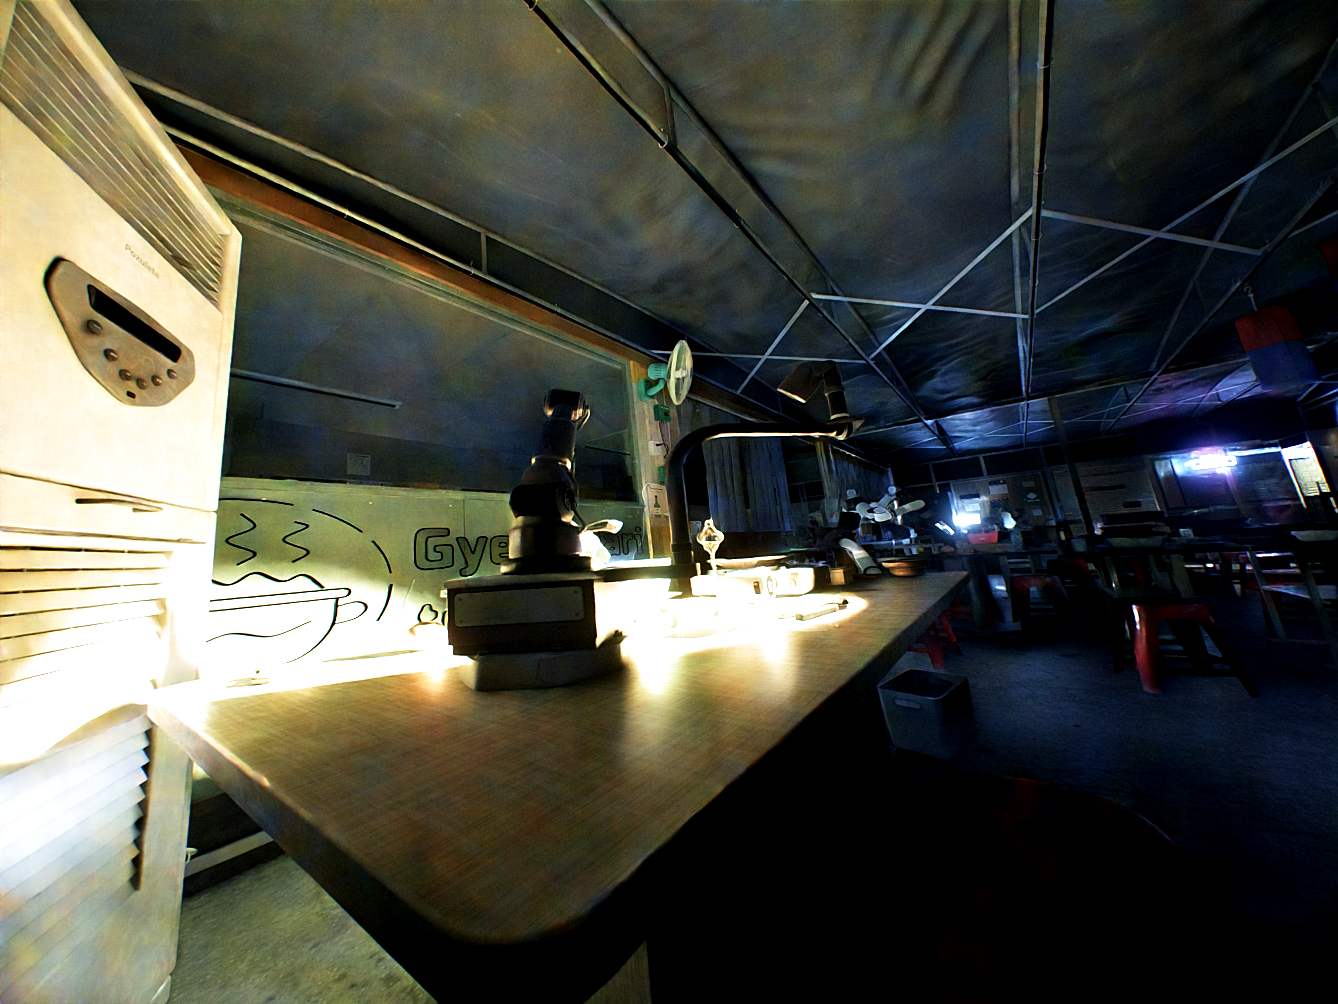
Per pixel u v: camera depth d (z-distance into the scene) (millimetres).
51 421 570
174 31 1152
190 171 867
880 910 893
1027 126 1879
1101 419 6577
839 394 744
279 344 2408
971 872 503
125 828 674
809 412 5306
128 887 683
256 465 3015
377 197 1811
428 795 311
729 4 1243
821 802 1018
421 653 830
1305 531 2071
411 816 286
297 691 619
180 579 806
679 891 242
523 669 551
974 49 1495
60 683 581
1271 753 1362
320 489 1463
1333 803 1115
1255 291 3052
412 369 2824
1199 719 1619
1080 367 4088
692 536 3274
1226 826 1061
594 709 461
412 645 835
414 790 319
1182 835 1041
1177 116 1816
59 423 581
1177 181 2156
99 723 642
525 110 1489
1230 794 1179
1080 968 430
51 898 561
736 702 452
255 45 1172
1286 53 1633
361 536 1536
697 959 634
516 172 1734
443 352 2629
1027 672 2270
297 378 2836
